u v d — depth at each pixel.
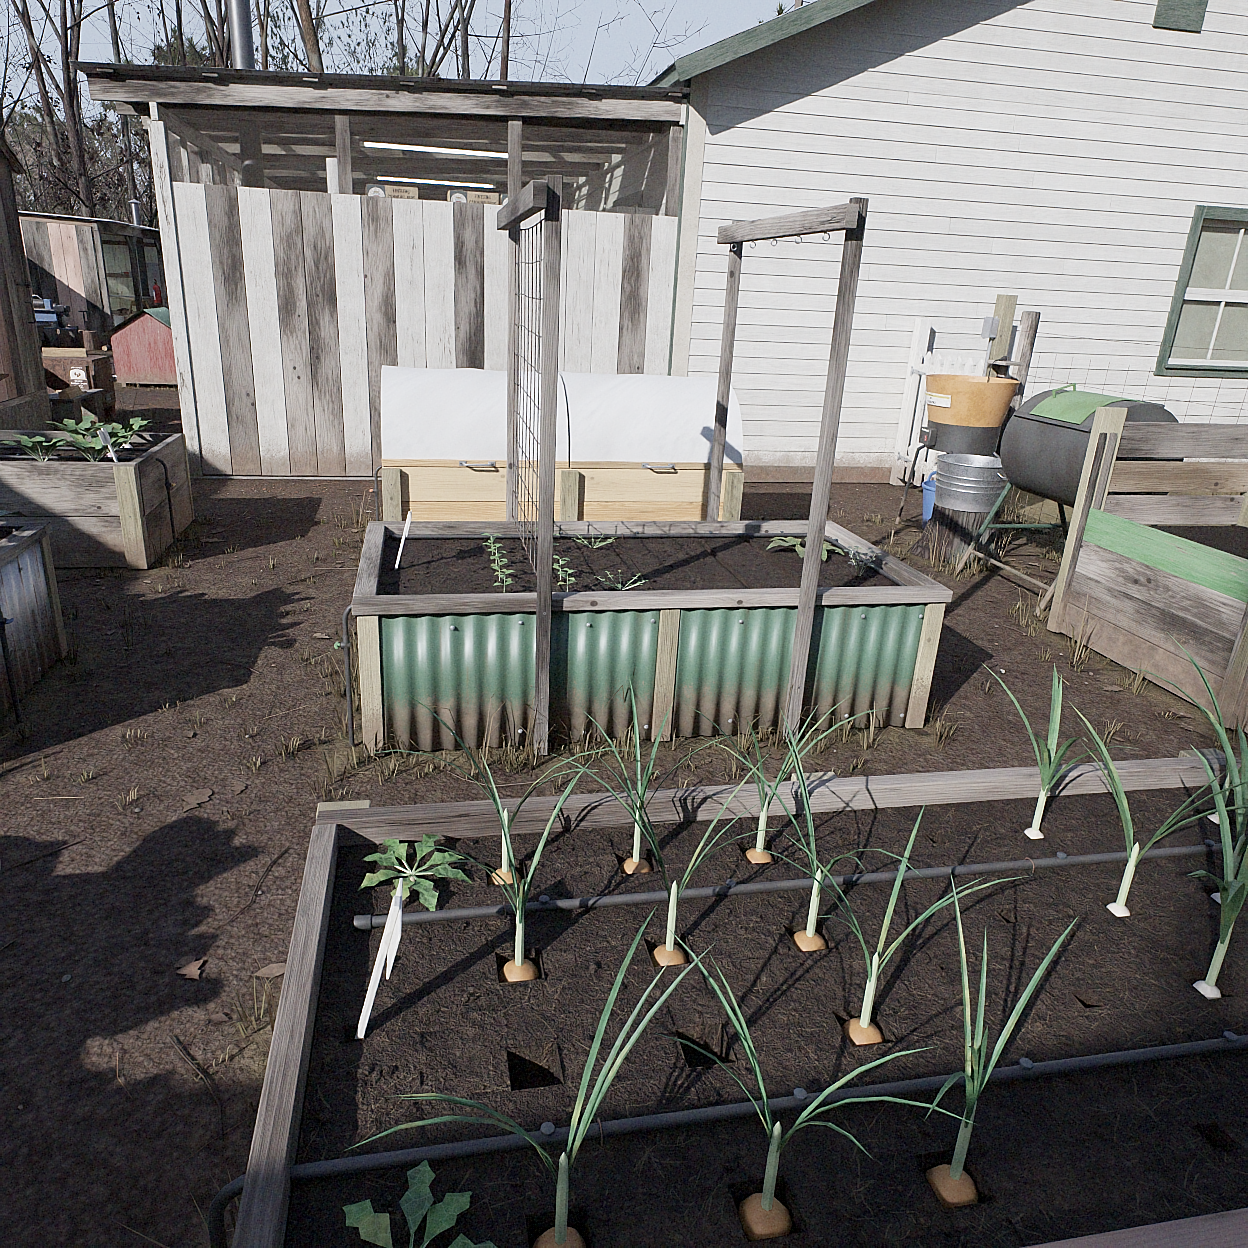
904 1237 0.939
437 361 6.362
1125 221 6.989
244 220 5.837
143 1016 1.753
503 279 6.264
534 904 1.382
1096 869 1.576
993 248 6.855
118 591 4.028
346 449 6.446
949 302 6.937
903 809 1.737
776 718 2.985
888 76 6.290
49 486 4.151
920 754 2.925
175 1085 1.608
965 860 1.584
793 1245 0.927
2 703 2.841
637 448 4.653
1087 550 3.896
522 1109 1.064
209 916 2.031
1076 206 6.868
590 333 6.503
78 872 2.158
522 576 3.007
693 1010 1.220
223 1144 1.505
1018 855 1.606
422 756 2.757
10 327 6.358
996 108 6.508
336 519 5.348
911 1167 1.017
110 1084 1.605
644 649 2.802
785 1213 0.960
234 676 3.243
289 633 3.656
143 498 4.291
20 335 6.513
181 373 6.056
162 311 11.039
